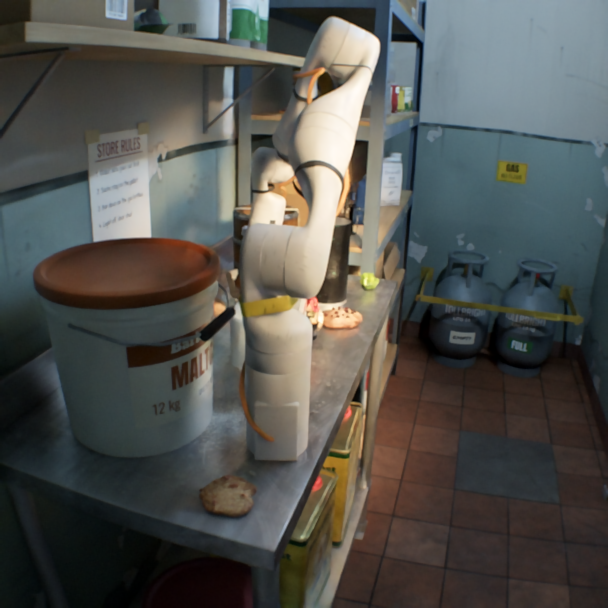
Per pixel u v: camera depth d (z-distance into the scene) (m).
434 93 2.796
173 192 1.319
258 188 1.133
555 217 2.830
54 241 0.931
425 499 1.969
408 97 2.223
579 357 2.986
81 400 0.745
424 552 1.721
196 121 1.373
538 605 1.484
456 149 2.863
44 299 0.719
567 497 1.957
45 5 0.532
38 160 0.858
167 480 0.735
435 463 2.172
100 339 0.693
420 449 2.261
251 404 0.773
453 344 2.863
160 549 1.469
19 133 0.803
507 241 2.949
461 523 1.846
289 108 1.006
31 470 0.725
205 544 0.657
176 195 1.336
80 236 1.001
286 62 1.251
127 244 0.890
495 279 3.037
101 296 0.661
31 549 0.854
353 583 1.595
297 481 0.749
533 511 1.893
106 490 0.704
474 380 2.819
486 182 2.876
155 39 0.725
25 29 0.491
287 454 0.785
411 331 3.284
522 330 2.736
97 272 0.756
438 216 3.012
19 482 0.734
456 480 2.071
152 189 1.225
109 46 0.638
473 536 1.785
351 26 0.870
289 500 0.712
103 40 0.617
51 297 0.680
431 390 2.719
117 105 1.044
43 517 0.965
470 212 2.955
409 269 3.160
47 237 0.911
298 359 0.742
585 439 2.315
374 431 1.657
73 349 0.710
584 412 2.529
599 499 1.933
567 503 1.925
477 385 2.771
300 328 0.737
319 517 1.163
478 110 2.762
